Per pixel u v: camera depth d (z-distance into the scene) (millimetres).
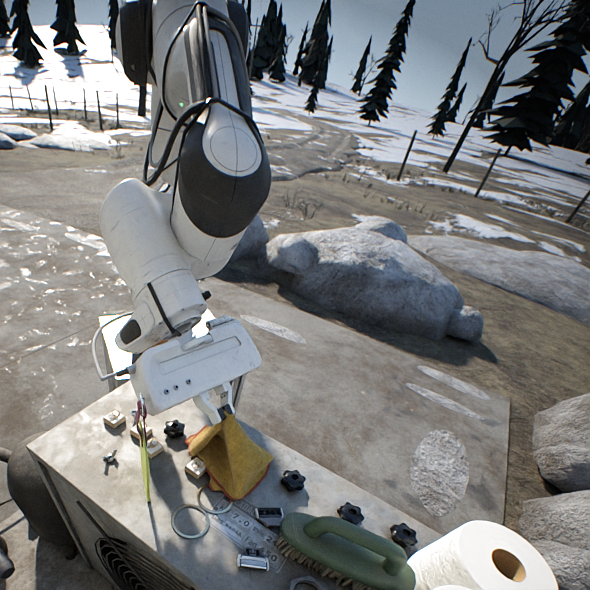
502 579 317
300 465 532
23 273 2690
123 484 481
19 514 1086
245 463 449
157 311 372
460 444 1699
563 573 1059
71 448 518
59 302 2382
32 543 1024
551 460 1546
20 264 2816
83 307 2354
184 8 329
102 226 373
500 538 351
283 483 494
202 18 300
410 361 2231
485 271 3689
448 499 1442
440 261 3987
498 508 1433
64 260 2938
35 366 1849
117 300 2466
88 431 545
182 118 290
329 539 394
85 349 1997
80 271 2790
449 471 1557
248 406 1757
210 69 276
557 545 1139
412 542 434
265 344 2202
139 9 391
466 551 337
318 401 1837
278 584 401
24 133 9065
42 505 786
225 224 320
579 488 1443
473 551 337
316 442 1618
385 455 1597
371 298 2502
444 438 1717
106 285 2632
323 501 488
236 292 2735
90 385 1772
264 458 472
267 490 494
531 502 1406
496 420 1874
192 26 299
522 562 332
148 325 384
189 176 293
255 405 1768
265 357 2093
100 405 589
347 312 2637
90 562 948
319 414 1762
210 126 281
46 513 803
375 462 1560
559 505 1240
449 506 1418
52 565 984
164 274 361
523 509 1445
